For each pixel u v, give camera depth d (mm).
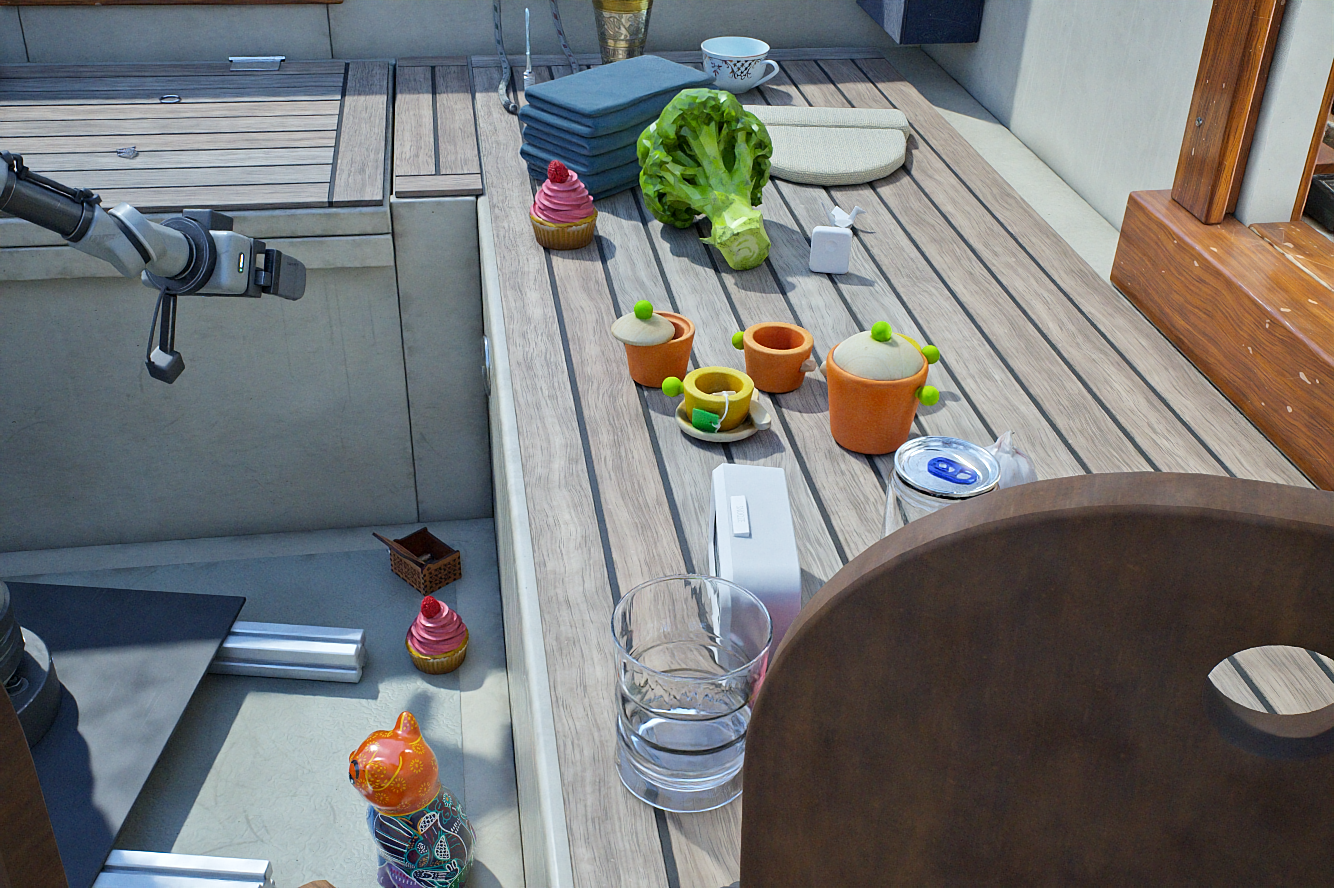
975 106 1698
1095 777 285
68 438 1488
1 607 1201
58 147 1476
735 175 1256
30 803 320
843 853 322
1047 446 1011
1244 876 285
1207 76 1136
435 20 1795
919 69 1824
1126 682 270
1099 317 1194
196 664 1330
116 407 1476
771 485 823
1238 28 1089
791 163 1440
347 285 1440
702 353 1120
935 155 1526
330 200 1378
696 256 1282
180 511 1561
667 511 927
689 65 1790
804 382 1083
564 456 983
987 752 291
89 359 1441
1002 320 1185
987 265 1284
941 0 1674
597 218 1353
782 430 1020
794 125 1537
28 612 1391
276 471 1551
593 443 999
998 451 923
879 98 1692
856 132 1525
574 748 737
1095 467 988
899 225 1360
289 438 1530
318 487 1572
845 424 981
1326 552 241
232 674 1388
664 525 914
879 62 1821
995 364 1116
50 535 1551
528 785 910
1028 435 1023
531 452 986
